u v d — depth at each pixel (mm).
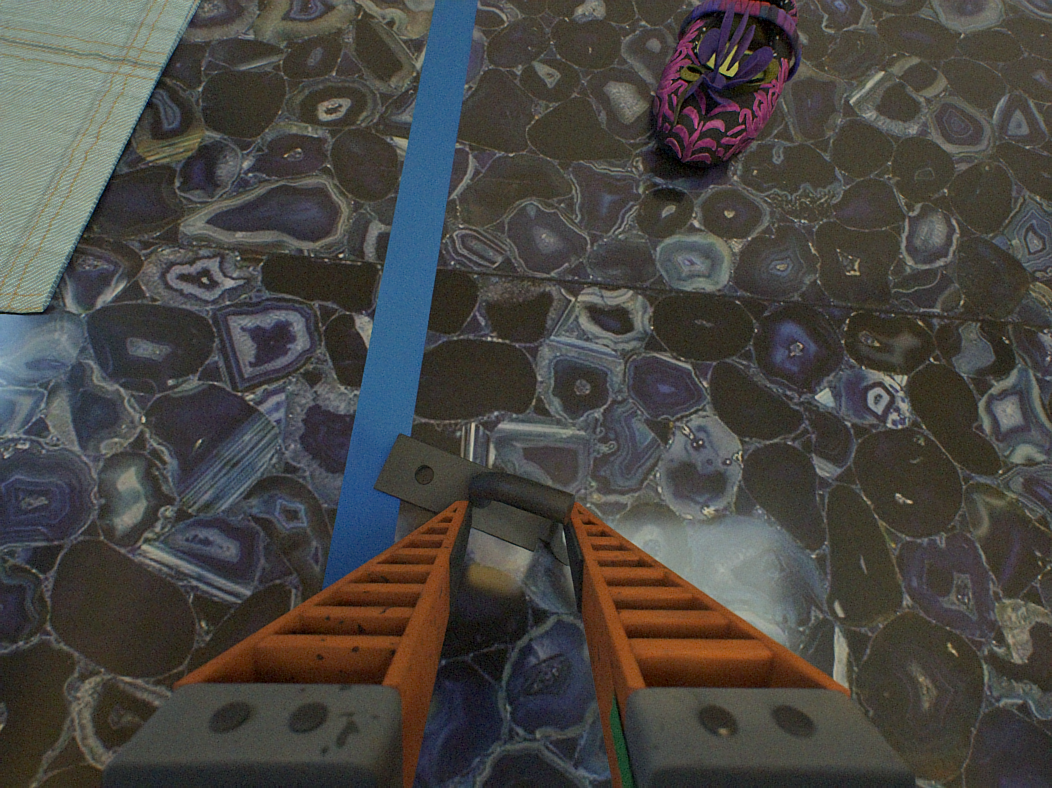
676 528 188
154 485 178
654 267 221
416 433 191
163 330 195
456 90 242
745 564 186
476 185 227
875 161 250
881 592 187
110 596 166
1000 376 219
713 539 188
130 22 236
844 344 217
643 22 267
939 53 278
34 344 189
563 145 238
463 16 257
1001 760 173
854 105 261
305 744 59
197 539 173
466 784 158
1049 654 185
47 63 225
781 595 183
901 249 235
